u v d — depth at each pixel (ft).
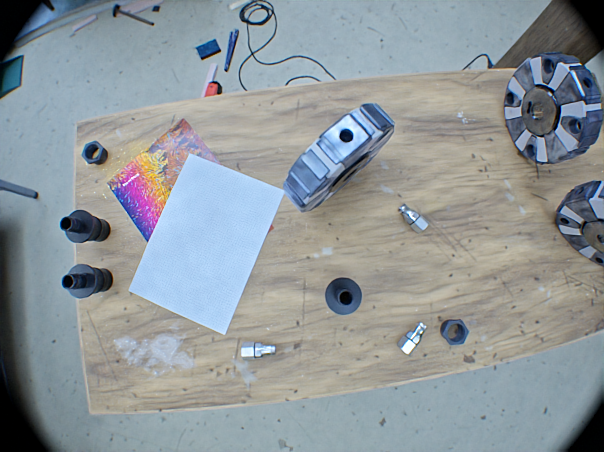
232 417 3.848
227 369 1.775
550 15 2.077
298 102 2.015
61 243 4.166
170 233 1.885
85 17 4.740
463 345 1.796
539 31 2.263
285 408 3.870
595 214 1.524
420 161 1.960
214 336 1.802
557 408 3.836
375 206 1.917
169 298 1.830
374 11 4.719
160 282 1.843
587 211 1.558
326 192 1.627
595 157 1.976
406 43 4.632
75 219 1.609
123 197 1.918
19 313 4.010
